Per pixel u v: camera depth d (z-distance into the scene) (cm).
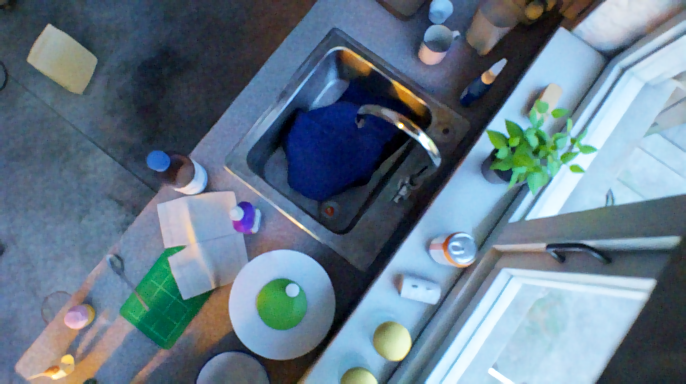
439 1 110.6
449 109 109.4
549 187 75.8
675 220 37.5
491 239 77.7
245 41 211.1
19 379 185.3
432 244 77.2
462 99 107.5
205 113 205.0
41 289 191.6
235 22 212.8
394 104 120.0
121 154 201.8
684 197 38.5
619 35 80.8
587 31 84.7
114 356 100.1
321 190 111.0
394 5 111.4
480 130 108.3
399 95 114.8
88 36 211.7
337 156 116.0
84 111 205.3
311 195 111.2
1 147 202.4
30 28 212.5
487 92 110.6
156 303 101.8
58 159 201.4
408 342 67.1
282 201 105.8
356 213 122.5
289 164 112.3
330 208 115.1
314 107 127.8
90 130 203.8
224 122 109.4
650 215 41.1
